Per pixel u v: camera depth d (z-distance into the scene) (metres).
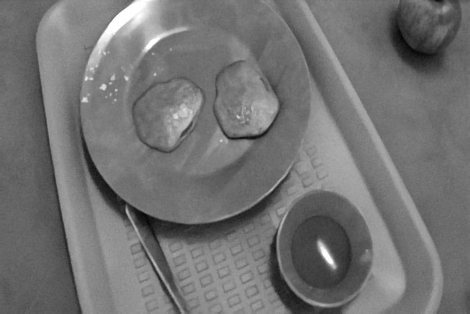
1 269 0.338
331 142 0.397
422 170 0.388
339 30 0.471
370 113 0.419
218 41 0.447
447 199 0.372
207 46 0.444
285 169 0.358
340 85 0.409
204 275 0.337
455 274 0.337
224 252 0.347
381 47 0.460
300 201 0.346
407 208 0.346
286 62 0.420
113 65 0.421
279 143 0.378
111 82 0.413
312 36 0.440
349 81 0.410
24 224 0.360
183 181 0.369
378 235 0.352
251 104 0.400
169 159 0.382
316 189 0.374
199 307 0.325
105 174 0.355
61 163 0.366
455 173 0.385
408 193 0.353
